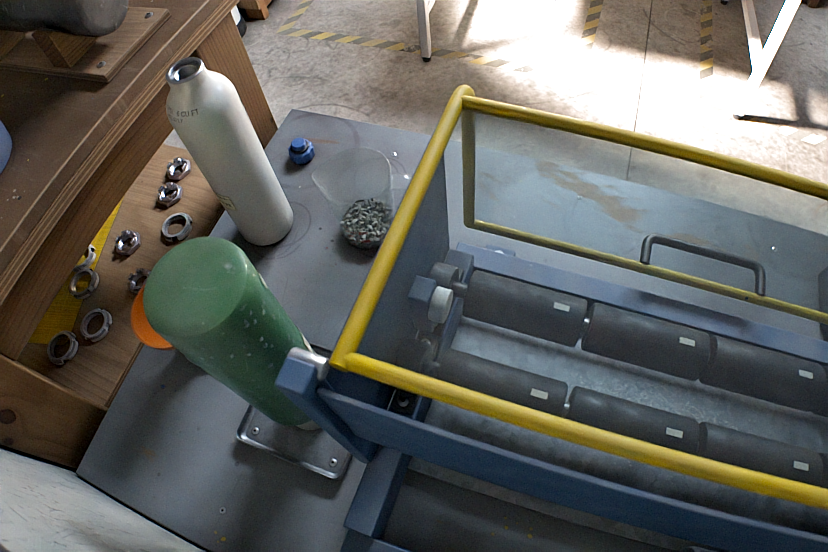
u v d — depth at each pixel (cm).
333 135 82.2
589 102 168.1
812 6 193.1
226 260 34.2
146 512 54.7
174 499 55.4
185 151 100.3
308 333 65.1
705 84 170.1
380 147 80.1
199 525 53.9
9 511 30.8
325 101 177.0
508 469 31.1
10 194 46.5
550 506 51.7
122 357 78.2
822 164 149.5
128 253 87.7
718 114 162.5
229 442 58.6
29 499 36.5
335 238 72.1
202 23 61.2
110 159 57.9
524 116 39.8
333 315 66.1
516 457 27.9
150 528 50.7
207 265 34.2
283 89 182.3
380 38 193.1
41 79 56.2
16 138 50.9
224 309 32.4
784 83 169.2
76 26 50.5
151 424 60.2
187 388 62.3
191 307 32.6
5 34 57.4
